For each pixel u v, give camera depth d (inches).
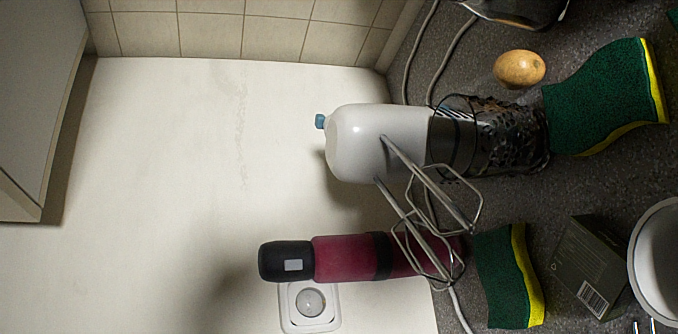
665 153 8.83
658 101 8.52
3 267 16.16
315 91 26.79
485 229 17.40
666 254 7.83
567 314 12.27
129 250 18.83
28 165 14.46
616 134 10.18
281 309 18.93
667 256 7.83
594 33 11.11
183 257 19.52
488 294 15.42
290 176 23.35
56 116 17.40
